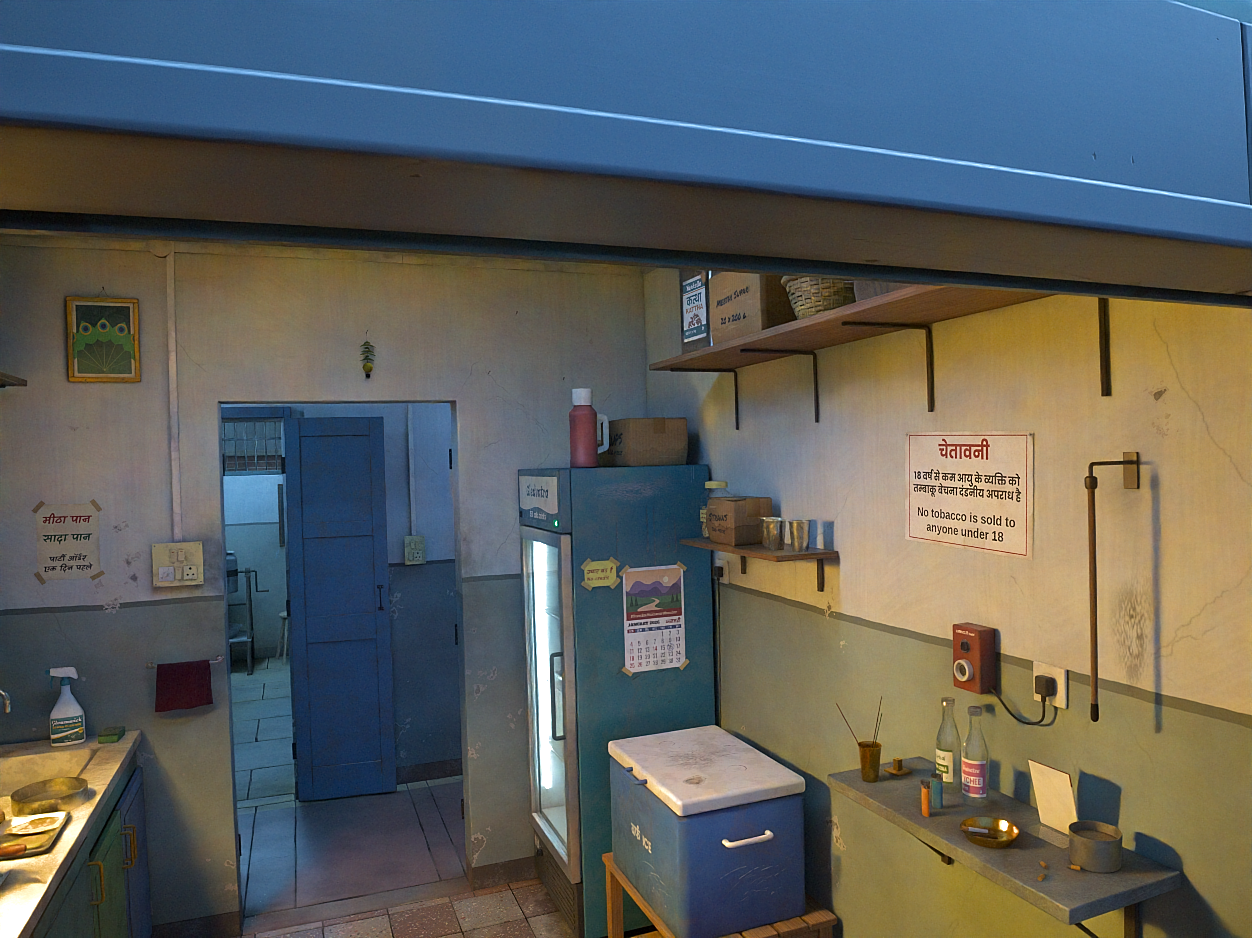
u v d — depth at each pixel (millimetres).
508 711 3599
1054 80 119
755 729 2997
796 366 2686
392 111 68
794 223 91
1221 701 1449
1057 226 95
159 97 61
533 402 3643
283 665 7784
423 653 4823
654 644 3148
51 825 2205
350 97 66
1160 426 1546
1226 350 1426
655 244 99
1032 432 1823
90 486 3036
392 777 4635
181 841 3138
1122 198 98
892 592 2281
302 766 4510
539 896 3482
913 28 110
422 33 87
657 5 97
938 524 2104
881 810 1881
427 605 4832
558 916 3321
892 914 2308
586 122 74
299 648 4508
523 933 3202
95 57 60
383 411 4746
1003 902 1930
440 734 4855
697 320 2770
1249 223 106
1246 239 106
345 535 4572
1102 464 1570
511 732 3603
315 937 3195
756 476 2942
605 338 3764
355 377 3377
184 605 3149
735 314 2485
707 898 2416
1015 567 1881
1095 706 1560
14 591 2946
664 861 2494
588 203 82
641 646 3129
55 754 2817
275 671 7552
